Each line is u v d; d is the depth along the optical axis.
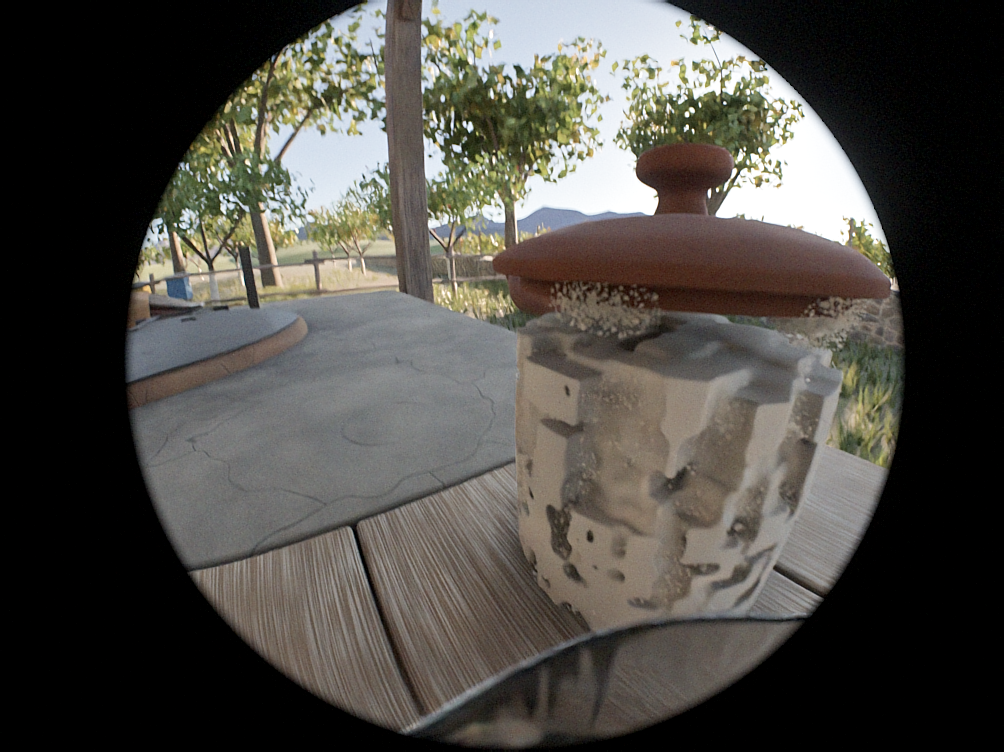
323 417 0.336
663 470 0.097
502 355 0.530
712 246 0.074
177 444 0.274
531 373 0.126
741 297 0.079
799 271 0.065
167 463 0.244
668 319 0.153
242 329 0.589
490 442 0.292
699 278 0.070
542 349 0.132
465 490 0.234
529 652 0.131
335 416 0.338
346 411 0.349
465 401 0.371
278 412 0.345
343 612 0.146
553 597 0.144
